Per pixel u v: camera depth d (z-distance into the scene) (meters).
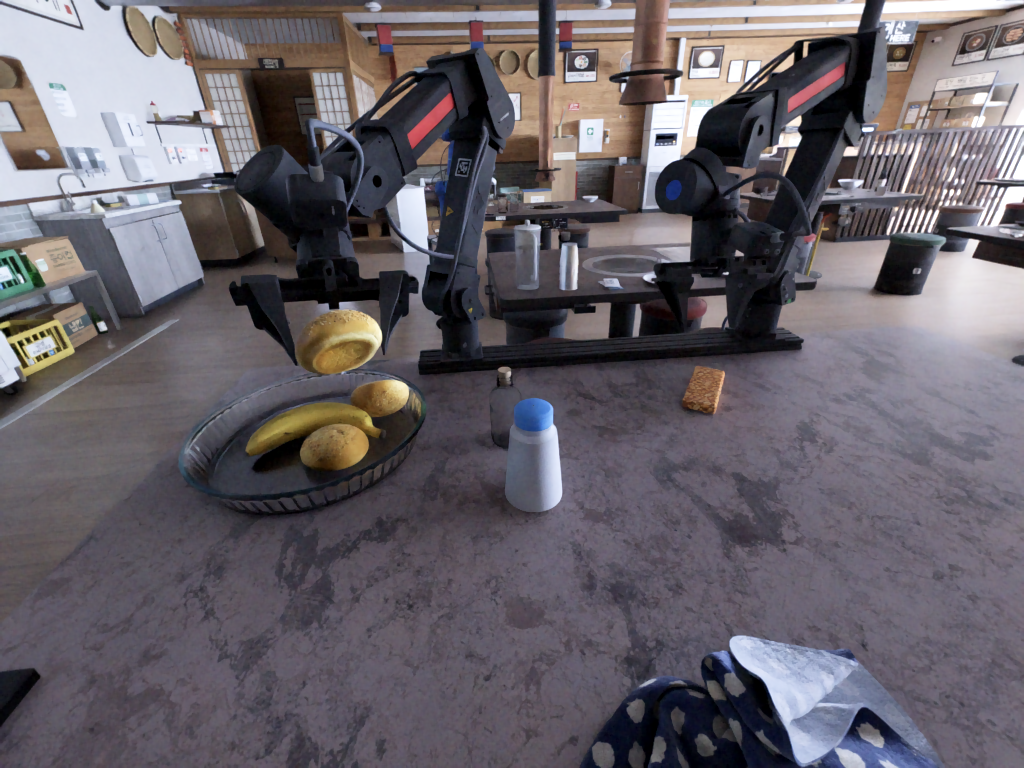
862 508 0.447
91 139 3.934
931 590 0.367
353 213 0.510
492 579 0.386
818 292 3.806
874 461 0.510
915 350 0.764
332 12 5.204
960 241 4.831
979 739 0.278
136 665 0.332
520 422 0.424
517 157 7.991
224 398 0.687
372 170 0.487
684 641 0.334
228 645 0.342
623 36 6.982
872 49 0.591
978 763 0.268
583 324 3.309
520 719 0.292
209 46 5.945
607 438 0.564
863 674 0.309
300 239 0.457
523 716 0.294
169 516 0.466
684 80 7.704
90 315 3.716
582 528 0.434
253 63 5.545
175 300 4.162
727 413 0.607
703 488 0.479
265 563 0.409
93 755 0.284
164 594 0.384
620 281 1.734
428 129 0.552
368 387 0.570
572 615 0.355
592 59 7.428
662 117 7.578
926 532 0.419
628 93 1.637
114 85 4.247
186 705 0.307
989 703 0.295
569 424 0.595
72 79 3.794
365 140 0.499
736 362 0.744
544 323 2.165
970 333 2.946
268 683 0.317
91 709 0.307
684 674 0.314
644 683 0.293
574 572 0.390
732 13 6.154
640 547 0.412
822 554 0.400
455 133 0.649
